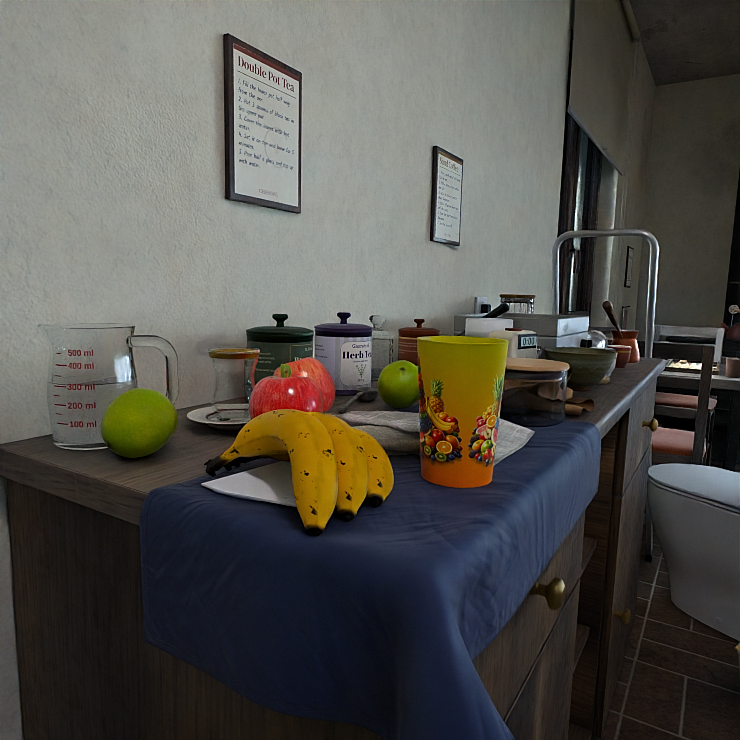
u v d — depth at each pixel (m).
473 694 0.311
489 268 1.825
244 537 0.403
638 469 1.418
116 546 0.516
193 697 0.481
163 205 0.764
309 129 1.006
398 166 1.280
